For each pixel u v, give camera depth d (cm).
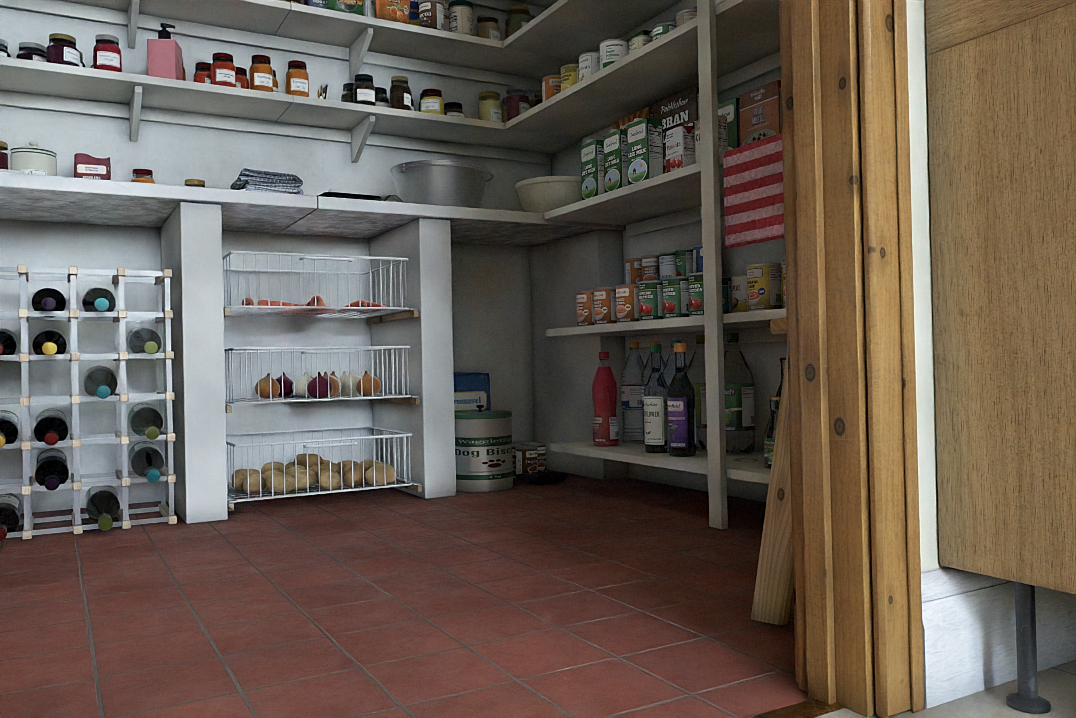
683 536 191.7
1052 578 88.5
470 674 109.5
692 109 241.0
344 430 290.1
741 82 237.2
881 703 93.2
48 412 219.8
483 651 118.1
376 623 132.1
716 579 153.8
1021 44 90.5
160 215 242.0
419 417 256.6
